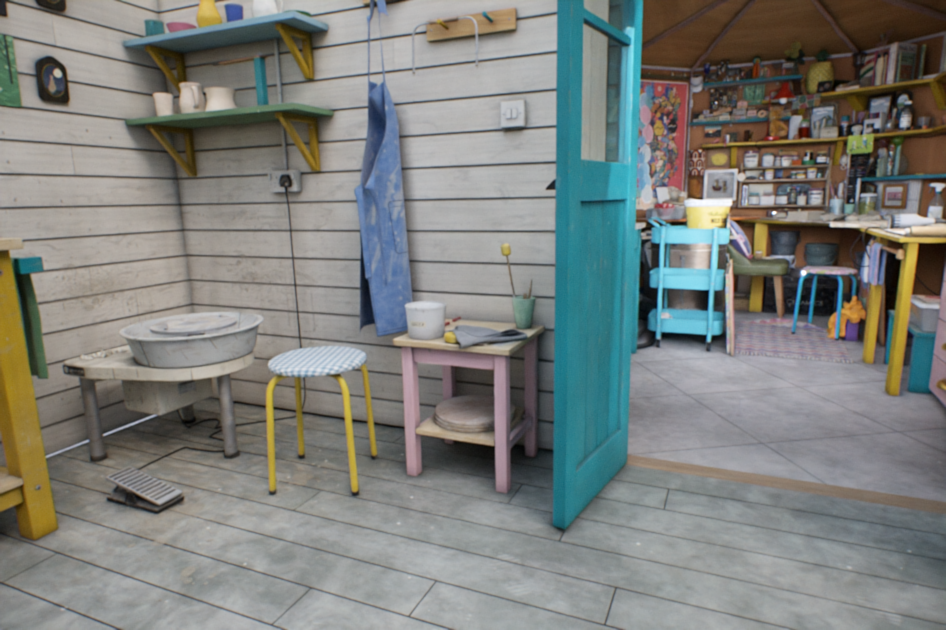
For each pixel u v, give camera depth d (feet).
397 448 7.698
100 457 7.488
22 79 7.108
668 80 16.455
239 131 8.511
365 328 8.291
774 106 16.028
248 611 4.681
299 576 5.106
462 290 7.577
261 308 8.992
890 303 14.432
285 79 8.033
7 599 4.881
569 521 5.745
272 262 8.729
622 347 6.605
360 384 8.512
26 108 7.182
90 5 7.785
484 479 6.803
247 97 8.341
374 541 5.609
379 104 7.215
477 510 6.130
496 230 7.242
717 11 13.796
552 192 6.874
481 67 6.926
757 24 14.350
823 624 4.420
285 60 7.975
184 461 7.433
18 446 5.538
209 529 5.871
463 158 7.230
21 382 5.527
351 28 7.496
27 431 5.601
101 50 7.955
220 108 7.872
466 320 7.545
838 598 4.699
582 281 5.572
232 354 7.095
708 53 15.594
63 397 7.781
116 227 8.302
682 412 8.773
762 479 6.632
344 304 8.356
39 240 7.403
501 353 6.094
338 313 8.427
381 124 7.550
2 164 6.971
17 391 5.501
